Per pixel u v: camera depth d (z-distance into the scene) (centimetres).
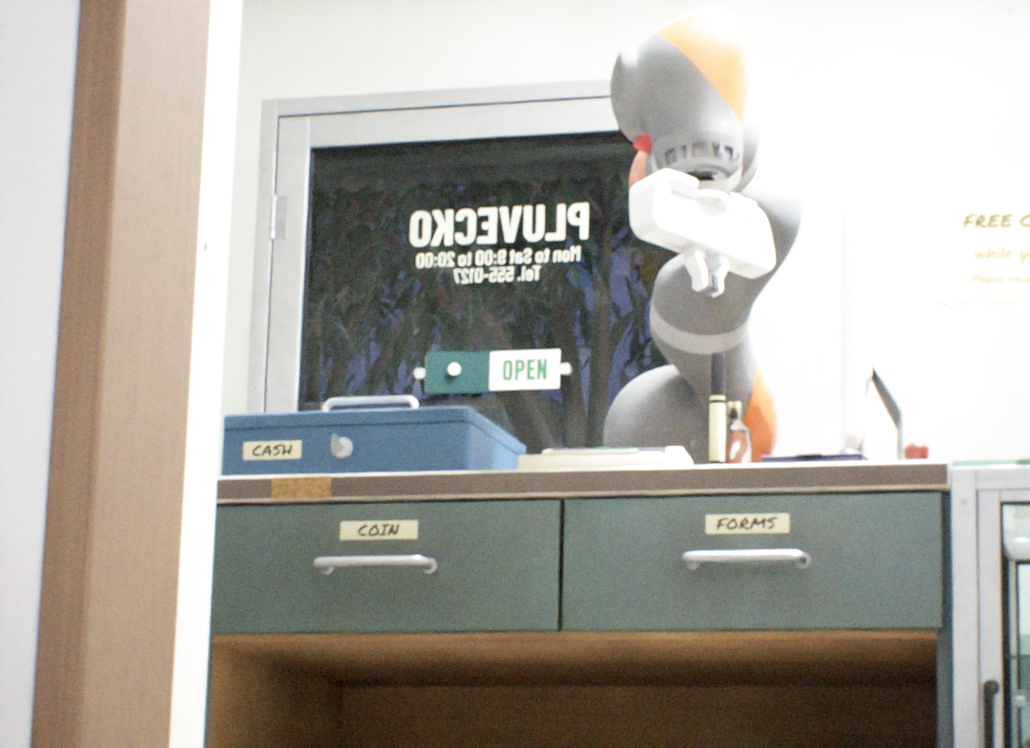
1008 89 506.5
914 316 501.4
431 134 535.9
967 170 505.0
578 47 531.5
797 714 331.1
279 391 532.0
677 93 306.9
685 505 291.2
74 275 153.1
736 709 333.2
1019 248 498.9
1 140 157.1
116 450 152.9
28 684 148.8
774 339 507.5
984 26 510.5
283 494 303.1
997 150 504.4
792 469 288.4
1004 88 506.7
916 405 497.5
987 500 282.9
